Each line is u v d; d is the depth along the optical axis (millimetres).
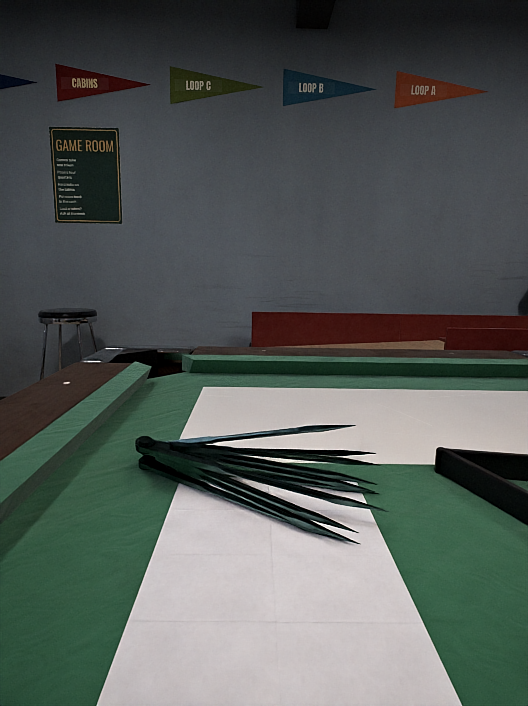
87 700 256
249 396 878
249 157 2908
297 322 2940
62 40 2775
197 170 2920
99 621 313
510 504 458
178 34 2774
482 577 365
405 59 2810
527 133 2895
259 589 347
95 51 2788
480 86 2842
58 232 2983
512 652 293
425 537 419
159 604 330
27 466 471
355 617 320
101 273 3034
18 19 2752
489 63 2818
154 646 293
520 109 2868
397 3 2753
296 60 2806
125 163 2908
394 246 3018
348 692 263
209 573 364
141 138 2881
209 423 720
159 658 284
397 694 262
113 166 2907
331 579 360
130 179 2926
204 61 2803
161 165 2912
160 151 2897
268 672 275
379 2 2751
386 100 2852
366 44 2793
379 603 334
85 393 739
